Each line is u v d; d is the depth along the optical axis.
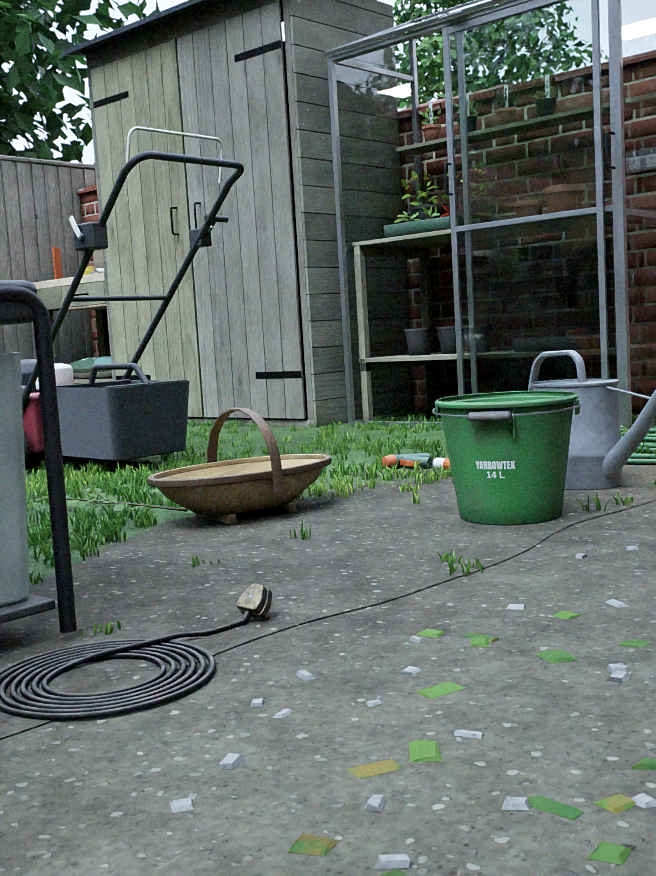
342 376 4.737
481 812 0.888
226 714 1.153
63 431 3.477
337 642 1.399
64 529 1.465
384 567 1.816
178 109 4.972
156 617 1.574
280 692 1.213
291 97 4.493
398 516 2.303
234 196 4.780
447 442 2.200
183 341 5.146
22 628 1.559
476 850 0.825
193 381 5.129
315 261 4.583
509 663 1.269
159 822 0.905
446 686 1.193
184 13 4.866
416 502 2.461
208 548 2.073
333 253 4.671
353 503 2.513
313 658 1.336
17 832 0.903
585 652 1.295
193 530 2.280
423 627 1.442
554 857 0.808
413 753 1.013
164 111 5.043
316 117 4.566
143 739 1.095
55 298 6.149
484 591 1.621
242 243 4.780
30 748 1.093
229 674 1.293
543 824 0.861
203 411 5.120
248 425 4.864
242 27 4.622
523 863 0.801
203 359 5.059
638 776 0.940
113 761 1.043
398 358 4.460
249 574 1.823
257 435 4.410
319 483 2.667
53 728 1.146
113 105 5.304
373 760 1.007
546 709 1.113
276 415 4.758
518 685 1.191
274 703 1.178
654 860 0.796
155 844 0.866
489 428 2.088
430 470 3.014
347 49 4.710
